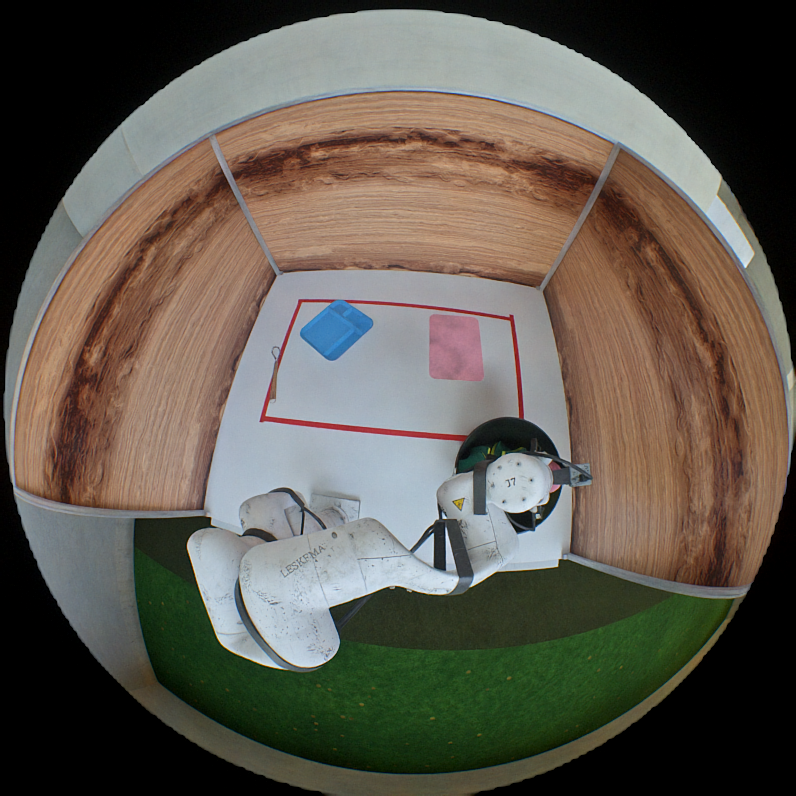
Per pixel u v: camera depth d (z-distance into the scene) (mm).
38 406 155
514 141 489
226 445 879
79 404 298
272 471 844
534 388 931
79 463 289
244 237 851
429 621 1276
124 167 338
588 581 1281
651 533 388
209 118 374
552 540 733
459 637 1222
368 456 859
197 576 199
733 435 202
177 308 609
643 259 439
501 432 751
